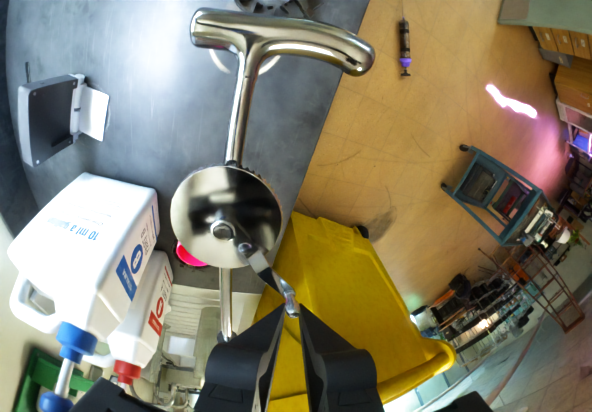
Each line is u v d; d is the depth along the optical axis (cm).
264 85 24.3
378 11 84.0
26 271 9.2
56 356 20.8
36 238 11.3
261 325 9.2
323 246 117.7
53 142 15.1
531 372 152.8
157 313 28.7
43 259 10.6
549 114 145.0
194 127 25.4
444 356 65.2
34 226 11.9
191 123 25.0
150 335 24.6
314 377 7.9
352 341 68.9
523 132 153.3
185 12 16.7
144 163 26.4
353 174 144.1
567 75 86.4
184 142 26.2
